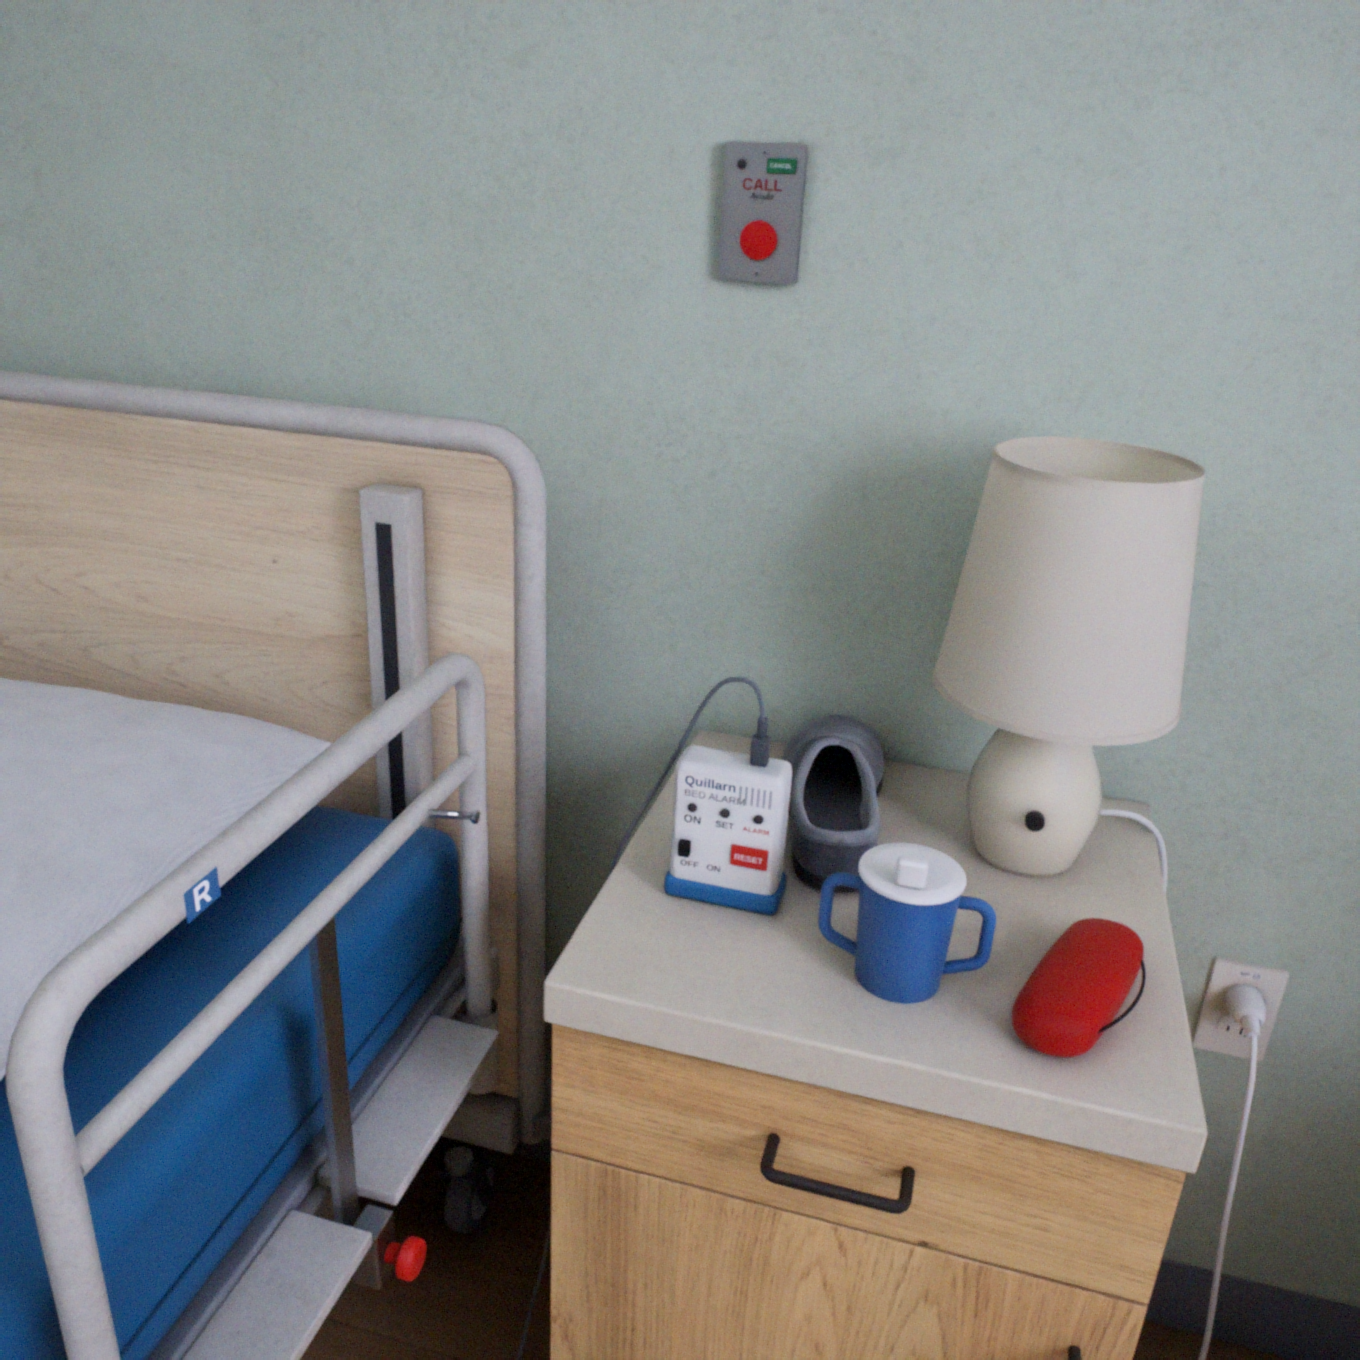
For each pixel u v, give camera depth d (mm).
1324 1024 1203
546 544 1247
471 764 1026
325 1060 861
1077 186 986
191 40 1152
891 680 1196
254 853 713
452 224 1147
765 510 1166
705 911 962
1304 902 1161
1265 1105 1256
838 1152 871
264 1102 874
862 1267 907
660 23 1029
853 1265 909
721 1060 851
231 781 1030
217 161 1191
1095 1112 778
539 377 1181
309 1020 925
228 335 1261
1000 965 912
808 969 897
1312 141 929
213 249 1228
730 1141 897
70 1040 864
